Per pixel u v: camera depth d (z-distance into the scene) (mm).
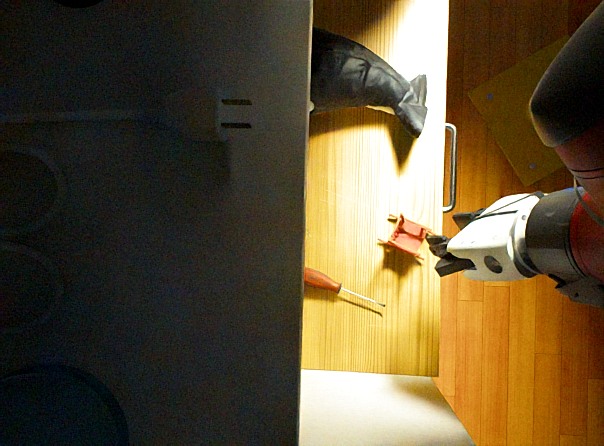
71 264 292
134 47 292
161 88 290
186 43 289
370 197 773
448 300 1634
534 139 1608
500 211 521
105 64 293
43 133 296
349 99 729
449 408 610
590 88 276
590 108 279
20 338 294
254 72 285
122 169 291
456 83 1648
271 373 280
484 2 1645
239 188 284
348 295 773
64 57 296
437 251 603
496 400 1613
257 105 284
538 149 1606
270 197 282
